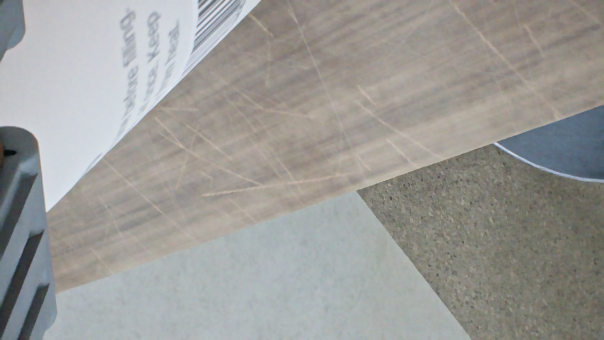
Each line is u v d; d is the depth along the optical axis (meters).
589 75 0.312
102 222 0.487
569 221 1.299
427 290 1.150
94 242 0.500
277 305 1.039
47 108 0.254
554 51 0.313
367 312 1.099
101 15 0.261
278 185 0.410
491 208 1.230
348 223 1.109
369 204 1.130
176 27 0.288
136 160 0.446
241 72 0.384
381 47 0.345
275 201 0.417
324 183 0.397
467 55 0.330
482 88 0.334
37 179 0.089
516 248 1.239
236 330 1.008
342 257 1.095
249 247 1.035
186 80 0.401
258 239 1.043
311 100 0.375
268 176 0.410
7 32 0.077
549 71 0.318
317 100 0.373
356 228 1.113
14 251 0.085
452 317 1.162
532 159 1.136
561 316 1.257
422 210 1.170
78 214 0.493
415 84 0.347
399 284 1.130
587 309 1.285
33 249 0.091
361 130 0.371
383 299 1.114
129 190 0.461
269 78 0.378
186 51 0.301
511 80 0.327
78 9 0.255
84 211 0.489
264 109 0.389
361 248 1.112
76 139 0.270
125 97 0.282
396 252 1.137
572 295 1.275
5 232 0.084
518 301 1.223
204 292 0.997
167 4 0.280
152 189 0.452
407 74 0.346
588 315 1.284
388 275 1.124
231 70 0.386
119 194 0.467
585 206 1.321
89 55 0.261
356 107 0.366
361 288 1.101
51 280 0.097
